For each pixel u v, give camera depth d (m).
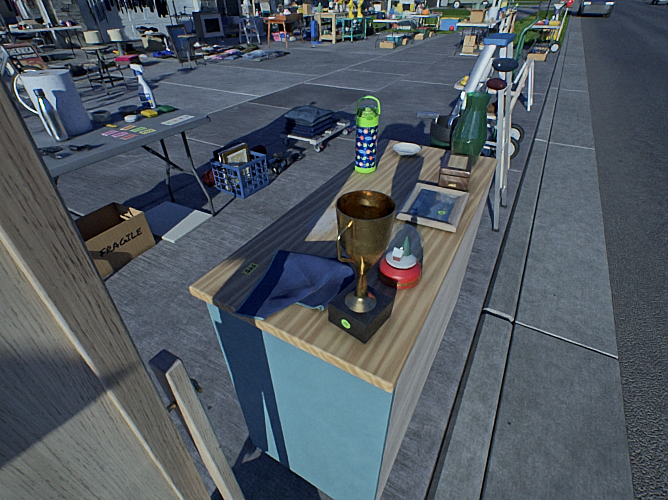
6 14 17.586
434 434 1.319
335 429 0.789
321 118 3.600
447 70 7.474
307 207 1.023
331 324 0.661
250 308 0.692
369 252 0.522
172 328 1.746
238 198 2.853
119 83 6.624
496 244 2.310
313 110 3.660
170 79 6.872
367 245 0.512
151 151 2.268
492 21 9.067
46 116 1.753
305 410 0.817
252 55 9.156
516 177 3.142
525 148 3.723
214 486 1.185
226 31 15.639
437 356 1.602
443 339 1.680
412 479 1.198
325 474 0.987
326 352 0.610
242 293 0.731
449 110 4.940
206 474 1.214
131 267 2.139
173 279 2.047
